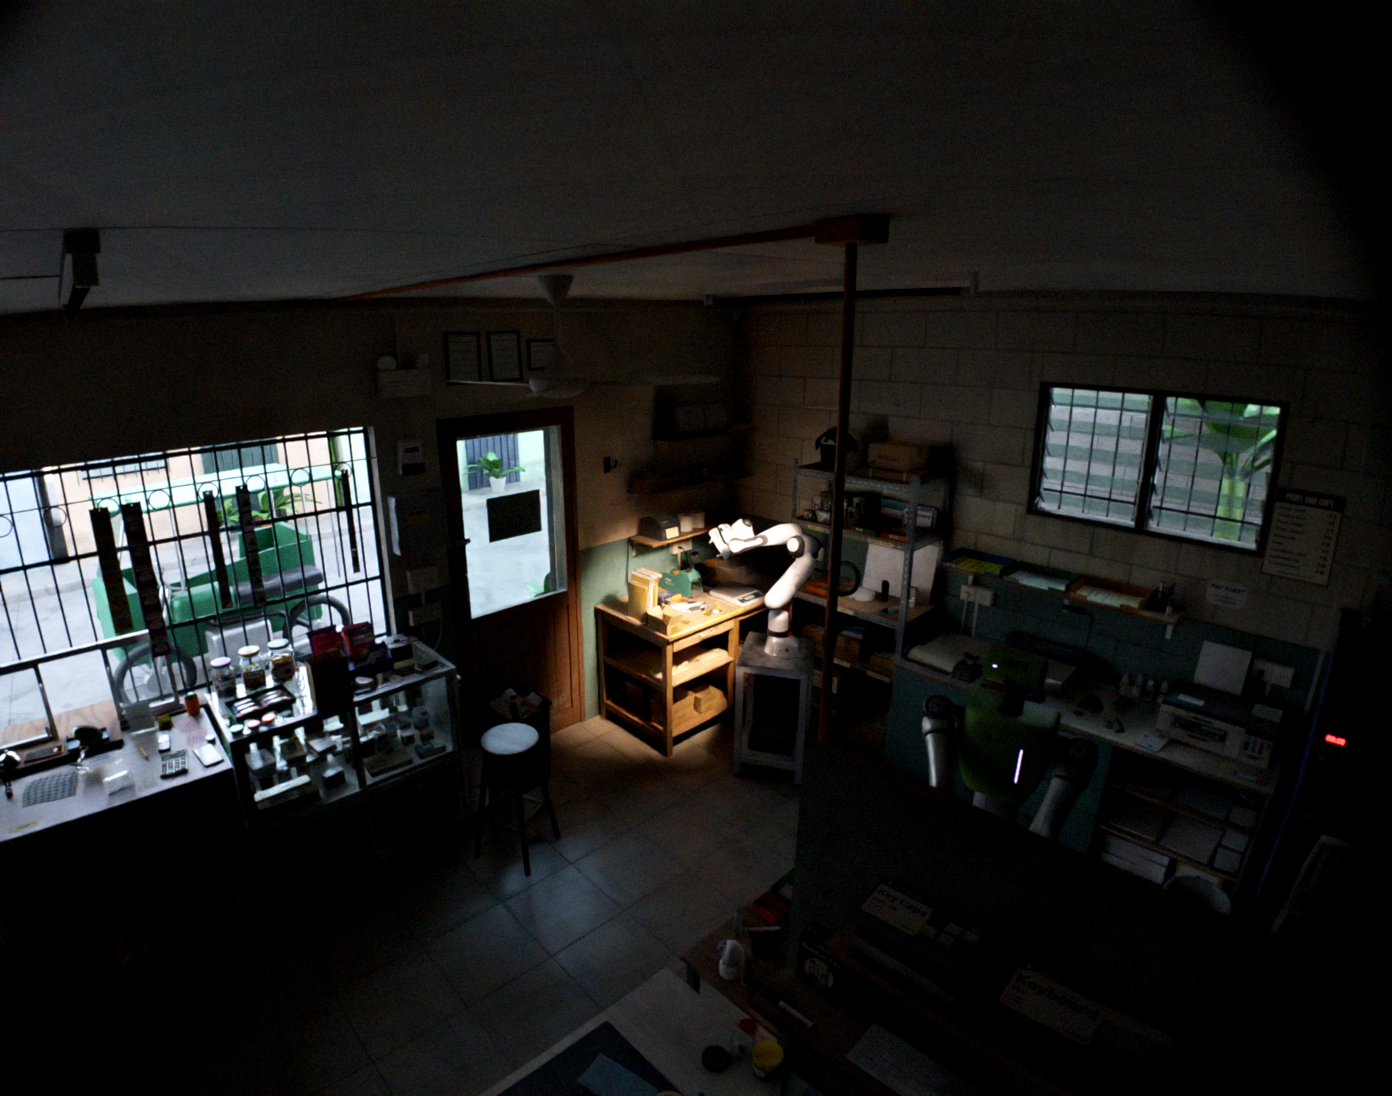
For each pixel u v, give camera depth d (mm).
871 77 482
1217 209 905
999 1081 1194
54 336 2517
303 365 3162
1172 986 933
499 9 368
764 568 5132
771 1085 1609
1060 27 371
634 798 3918
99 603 5172
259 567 3129
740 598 4533
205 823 3041
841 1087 1525
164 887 2640
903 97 525
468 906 3163
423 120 571
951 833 1209
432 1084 2313
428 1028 2539
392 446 3507
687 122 604
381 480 3504
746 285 2978
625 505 4582
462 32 397
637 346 4396
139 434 2783
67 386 2580
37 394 2516
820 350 4439
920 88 501
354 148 645
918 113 566
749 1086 1610
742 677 3911
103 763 2672
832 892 1451
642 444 4577
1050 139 623
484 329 3707
